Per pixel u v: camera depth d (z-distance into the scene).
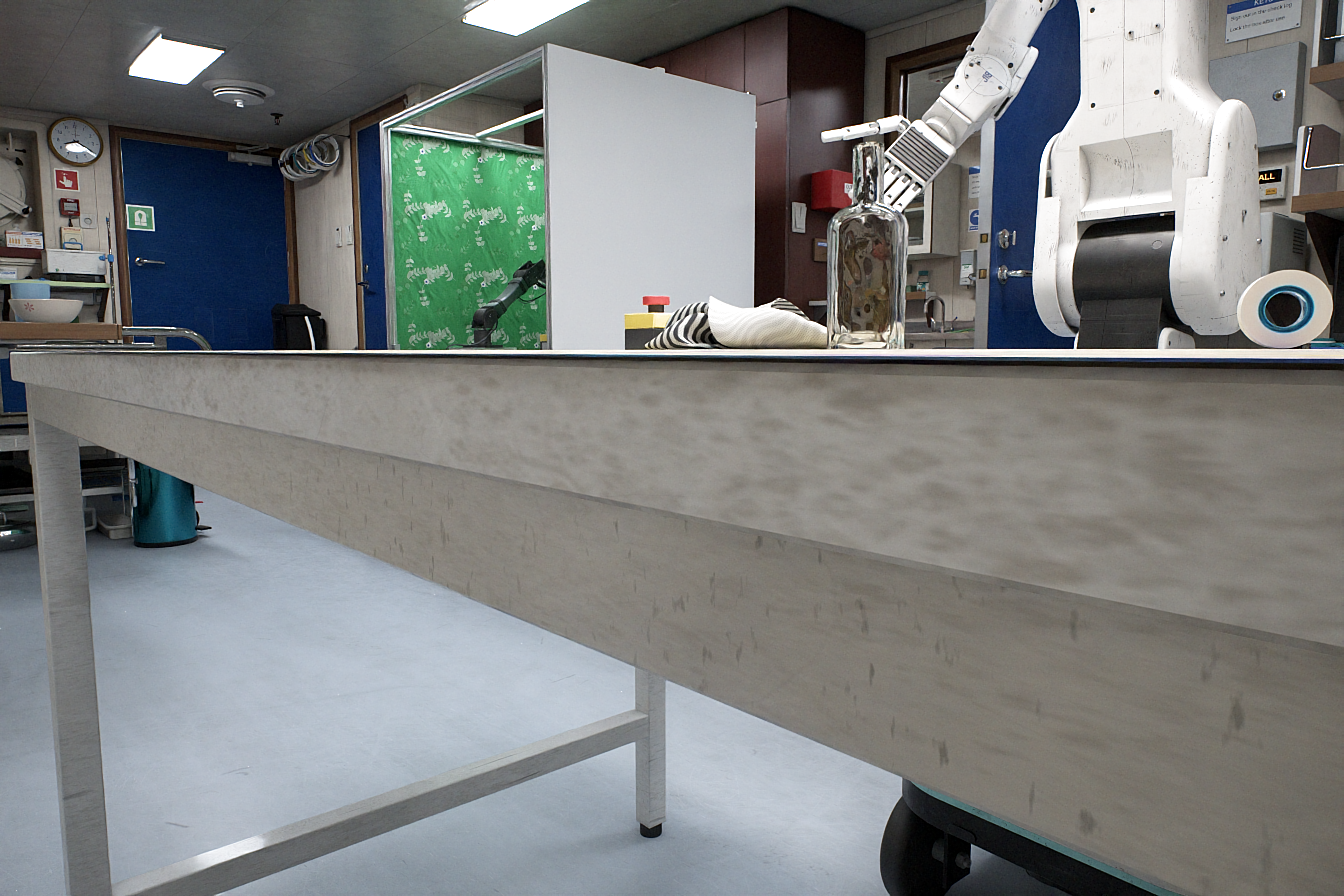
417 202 3.907
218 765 1.802
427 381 0.238
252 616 2.808
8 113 5.185
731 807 1.634
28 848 1.503
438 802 1.255
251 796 1.677
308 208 6.057
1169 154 1.071
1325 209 2.499
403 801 1.219
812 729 0.159
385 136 3.763
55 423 0.800
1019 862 1.110
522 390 0.203
